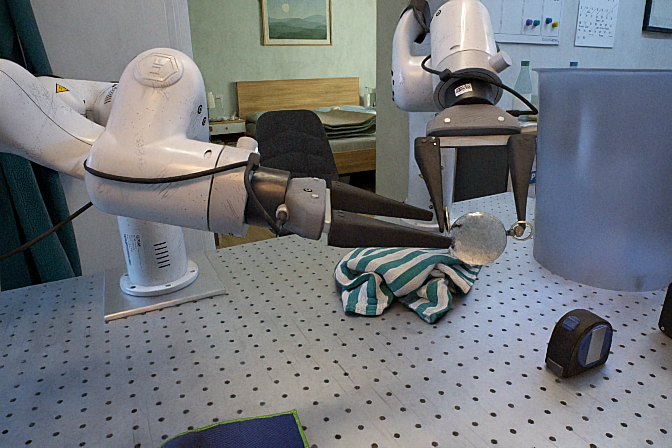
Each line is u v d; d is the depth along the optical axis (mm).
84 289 699
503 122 423
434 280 640
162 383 480
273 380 483
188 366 509
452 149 862
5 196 849
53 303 656
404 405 441
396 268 616
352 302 619
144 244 641
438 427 412
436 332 564
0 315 622
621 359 495
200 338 563
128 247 648
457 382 472
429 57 543
